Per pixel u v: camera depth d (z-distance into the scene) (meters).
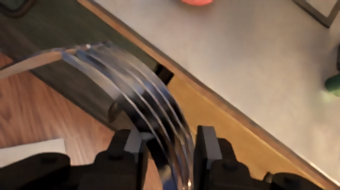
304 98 0.341
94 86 0.656
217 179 0.101
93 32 0.407
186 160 0.155
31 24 0.542
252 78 0.331
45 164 0.099
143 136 0.124
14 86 1.084
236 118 0.348
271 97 0.333
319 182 0.363
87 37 0.435
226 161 0.110
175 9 0.323
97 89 0.663
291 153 0.338
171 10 0.322
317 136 0.339
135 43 0.338
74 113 1.114
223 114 0.384
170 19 0.321
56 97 1.108
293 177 0.104
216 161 0.113
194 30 0.325
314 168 0.336
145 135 0.124
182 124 0.160
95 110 0.895
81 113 1.119
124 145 0.130
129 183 0.084
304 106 0.340
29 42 0.664
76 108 1.117
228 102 0.324
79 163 1.097
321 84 0.348
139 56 0.385
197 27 0.326
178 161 0.136
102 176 0.086
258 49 0.337
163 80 0.474
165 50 0.315
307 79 0.345
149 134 0.123
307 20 0.354
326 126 0.343
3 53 1.004
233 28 0.334
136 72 0.148
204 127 0.146
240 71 0.330
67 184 0.099
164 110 0.150
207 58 0.324
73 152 1.097
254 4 0.343
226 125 0.408
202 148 0.124
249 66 0.332
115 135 0.138
